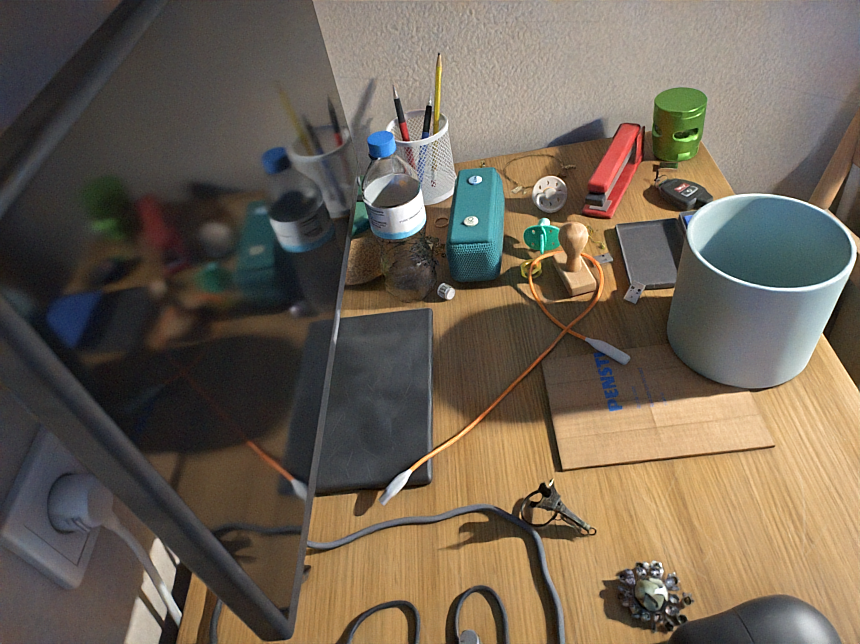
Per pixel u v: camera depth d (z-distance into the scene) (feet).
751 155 3.188
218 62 1.299
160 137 1.037
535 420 2.008
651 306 2.250
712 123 3.061
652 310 2.236
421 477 1.895
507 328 2.296
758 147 3.157
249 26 1.500
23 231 0.716
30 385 0.748
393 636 1.634
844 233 1.775
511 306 2.368
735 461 1.799
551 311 2.316
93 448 0.840
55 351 0.744
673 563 1.638
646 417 1.930
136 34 1.005
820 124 3.077
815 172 3.266
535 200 2.682
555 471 1.874
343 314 2.496
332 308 1.927
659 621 1.525
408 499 1.894
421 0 2.641
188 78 1.159
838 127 3.090
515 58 2.819
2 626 1.256
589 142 3.021
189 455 1.014
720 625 1.422
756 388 1.949
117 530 1.518
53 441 1.425
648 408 1.951
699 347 1.926
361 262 2.672
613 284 2.355
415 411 2.063
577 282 2.316
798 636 1.373
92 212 0.841
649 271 2.356
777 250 2.016
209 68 1.253
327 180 2.038
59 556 1.394
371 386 2.168
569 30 2.740
